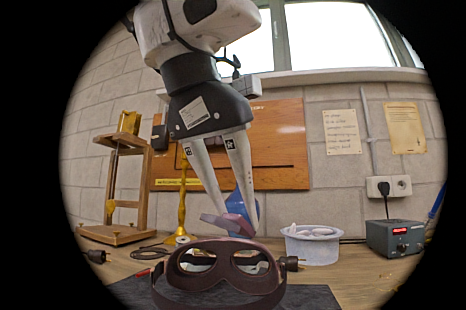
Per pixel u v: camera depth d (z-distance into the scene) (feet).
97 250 1.113
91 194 3.000
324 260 1.301
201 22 0.396
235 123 0.532
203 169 0.719
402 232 1.249
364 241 1.807
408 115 2.239
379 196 1.981
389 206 2.068
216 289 0.939
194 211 2.538
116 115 3.265
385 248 1.290
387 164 2.180
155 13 0.411
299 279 1.087
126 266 1.164
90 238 1.716
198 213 2.521
